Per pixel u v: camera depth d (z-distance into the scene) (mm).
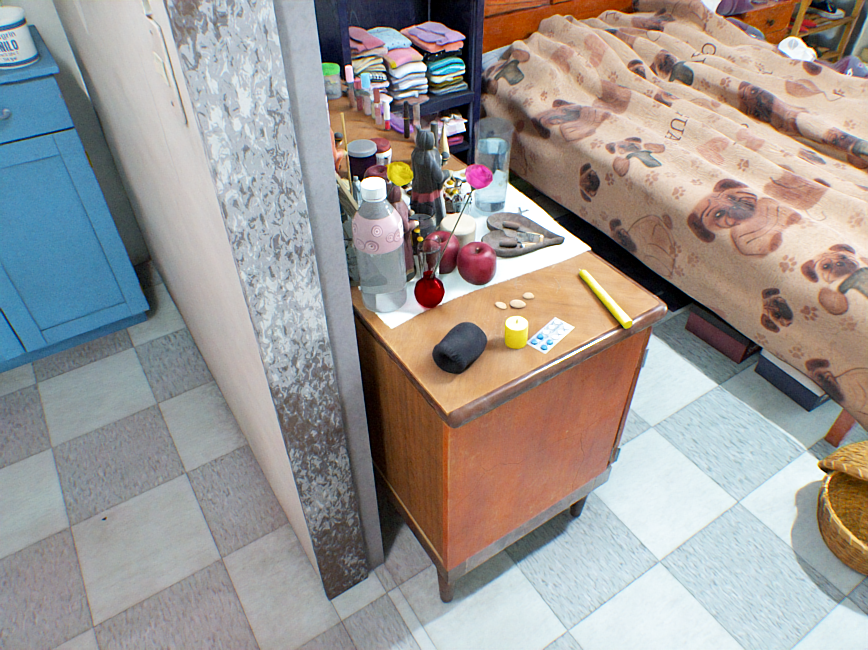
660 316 1128
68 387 1982
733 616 1439
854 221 1737
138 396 1952
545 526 1611
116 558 1554
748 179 1959
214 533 1603
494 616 1442
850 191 1848
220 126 702
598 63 2513
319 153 804
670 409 1898
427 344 1060
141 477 1730
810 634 1408
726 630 1417
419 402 1041
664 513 1637
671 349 2091
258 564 1540
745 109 2315
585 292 1161
